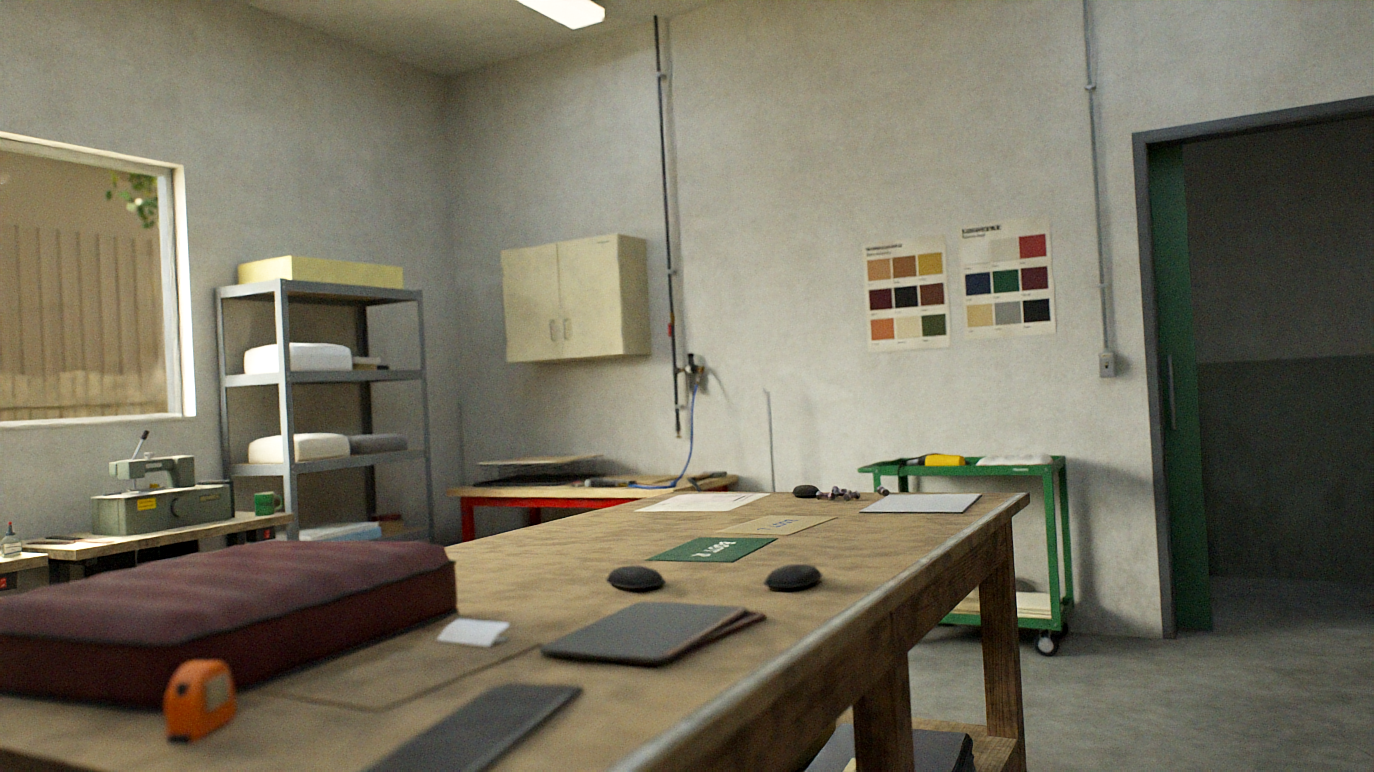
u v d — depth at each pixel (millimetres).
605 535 2468
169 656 1184
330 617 1394
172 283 4639
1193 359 4397
